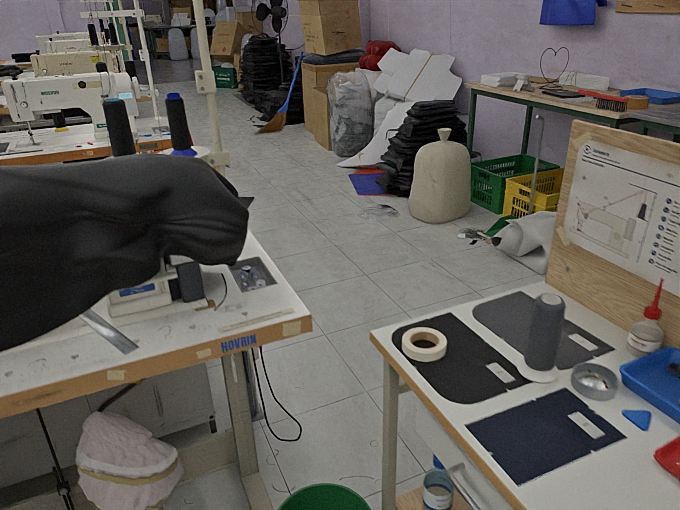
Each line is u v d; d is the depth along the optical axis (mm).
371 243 3032
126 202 863
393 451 1109
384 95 4887
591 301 1037
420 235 3116
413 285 2579
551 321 806
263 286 1126
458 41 4262
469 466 780
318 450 1652
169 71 10967
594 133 948
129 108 2305
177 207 900
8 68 4546
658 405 784
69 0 8224
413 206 3307
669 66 2731
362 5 5421
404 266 2763
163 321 976
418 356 908
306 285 2607
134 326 963
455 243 3002
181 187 905
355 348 2128
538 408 800
